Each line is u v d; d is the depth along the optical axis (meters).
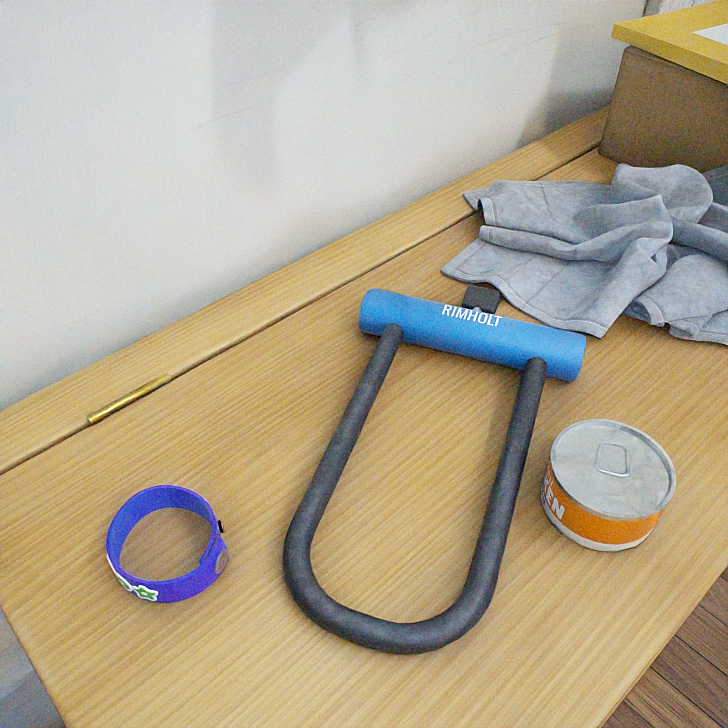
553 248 0.545
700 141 0.608
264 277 0.549
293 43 0.479
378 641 0.324
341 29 0.501
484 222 0.608
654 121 0.635
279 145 0.519
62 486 0.402
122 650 0.332
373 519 0.387
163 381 0.462
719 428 0.436
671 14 0.659
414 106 0.599
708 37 0.610
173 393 0.457
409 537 0.379
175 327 0.505
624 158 0.678
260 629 0.341
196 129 0.462
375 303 0.476
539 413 0.445
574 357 0.442
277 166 0.529
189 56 0.431
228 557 0.368
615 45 0.776
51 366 0.482
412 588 0.357
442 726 0.308
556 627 0.342
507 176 0.668
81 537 0.378
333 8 0.486
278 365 0.477
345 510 0.391
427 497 0.398
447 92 0.620
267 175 0.527
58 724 0.705
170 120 0.445
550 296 0.528
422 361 0.480
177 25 0.414
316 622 0.335
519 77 0.683
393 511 0.391
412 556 0.370
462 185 0.655
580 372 0.472
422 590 0.356
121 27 0.392
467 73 0.625
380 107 0.571
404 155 0.625
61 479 0.406
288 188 0.549
